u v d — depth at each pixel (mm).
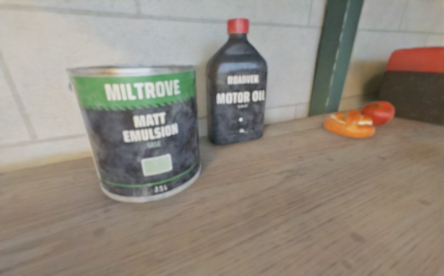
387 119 458
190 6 410
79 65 366
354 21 519
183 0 401
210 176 293
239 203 238
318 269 163
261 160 335
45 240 193
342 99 731
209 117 381
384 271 162
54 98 368
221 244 186
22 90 345
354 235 194
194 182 279
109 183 240
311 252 177
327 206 231
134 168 224
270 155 352
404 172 296
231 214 222
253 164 323
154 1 381
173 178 248
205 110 509
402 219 212
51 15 328
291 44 550
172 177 246
